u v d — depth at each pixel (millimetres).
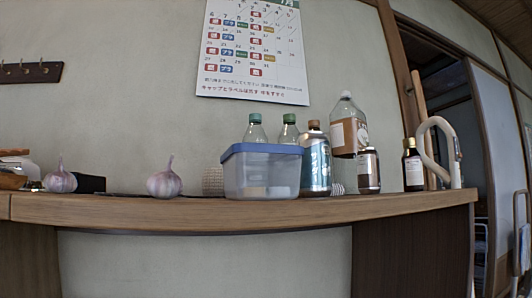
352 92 900
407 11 1181
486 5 1479
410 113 972
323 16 936
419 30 1224
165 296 586
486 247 1275
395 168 906
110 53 647
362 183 526
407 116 961
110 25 658
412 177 472
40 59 517
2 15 523
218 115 724
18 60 538
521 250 1121
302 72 833
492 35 1734
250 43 793
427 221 482
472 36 1495
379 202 293
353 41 961
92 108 608
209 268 639
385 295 578
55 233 493
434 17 1296
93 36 635
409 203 310
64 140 568
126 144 627
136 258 583
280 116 786
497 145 1313
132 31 679
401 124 961
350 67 923
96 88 619
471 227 374
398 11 1144
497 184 1233
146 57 682
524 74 1990
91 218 193
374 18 1050
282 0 876
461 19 1487
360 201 284
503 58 1690
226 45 764
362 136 664
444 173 630
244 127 742
